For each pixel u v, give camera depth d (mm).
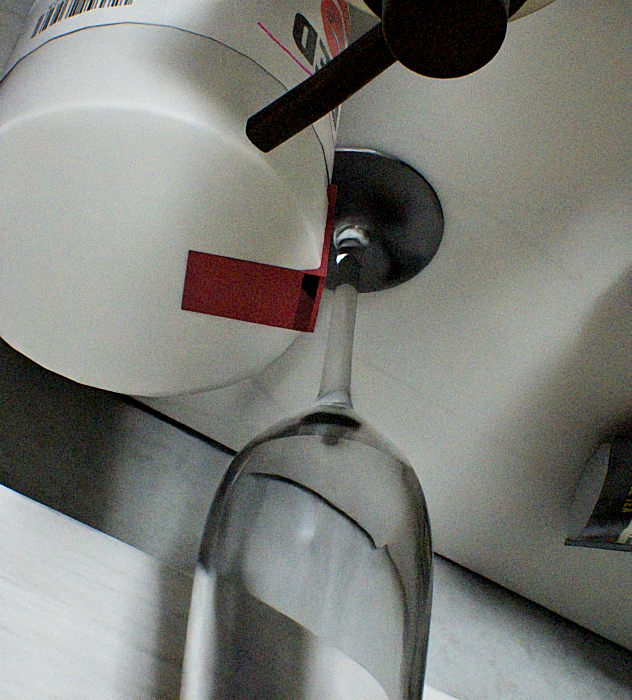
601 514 518
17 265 330
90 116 301
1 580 394
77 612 402
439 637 557
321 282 325
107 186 312
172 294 332
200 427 538
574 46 412
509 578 584
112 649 401
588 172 442
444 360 503
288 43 341
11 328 345
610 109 425
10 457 490
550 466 535
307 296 328
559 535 562
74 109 301
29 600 395
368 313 491
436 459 538
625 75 417
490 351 498
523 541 567
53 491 492
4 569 396
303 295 328
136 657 404
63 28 329
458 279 476
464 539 569
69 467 502
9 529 405
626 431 518
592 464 521
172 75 309
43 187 314
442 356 501
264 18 340
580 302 478
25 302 338
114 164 308
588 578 579
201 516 524
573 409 513
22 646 385
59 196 315
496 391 511
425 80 424
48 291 335
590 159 438
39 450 499
